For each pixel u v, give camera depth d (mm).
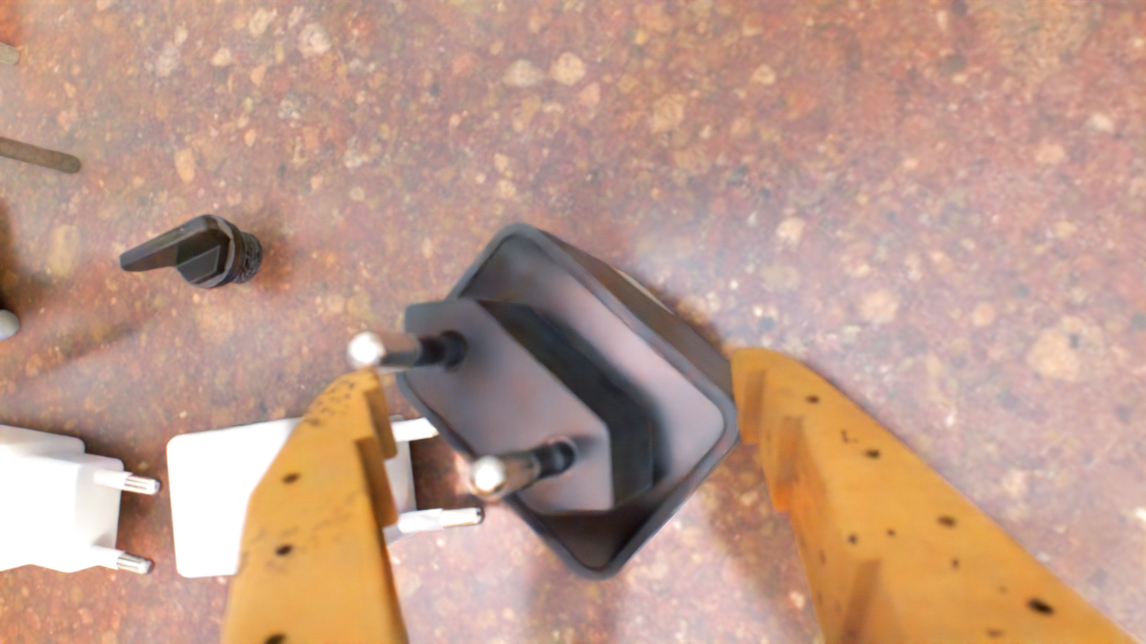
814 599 77
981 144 141
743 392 92
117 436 200
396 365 76
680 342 114
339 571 65
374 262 179
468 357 90
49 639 203
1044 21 139
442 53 177
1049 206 137
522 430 87
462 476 169
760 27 154
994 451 137
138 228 202
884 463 73
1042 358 136
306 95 188
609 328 103
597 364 103
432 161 176
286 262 187
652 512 100
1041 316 136
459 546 168
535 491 86
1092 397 133
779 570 147
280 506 73
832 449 75
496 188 170
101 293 205
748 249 153
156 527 194
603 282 109
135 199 203
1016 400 136
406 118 179
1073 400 134
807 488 78
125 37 207
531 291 107
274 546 69
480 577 166
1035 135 138
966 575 61
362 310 179
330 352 181
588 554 102
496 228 170
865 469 72
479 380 89
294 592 64
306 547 68
